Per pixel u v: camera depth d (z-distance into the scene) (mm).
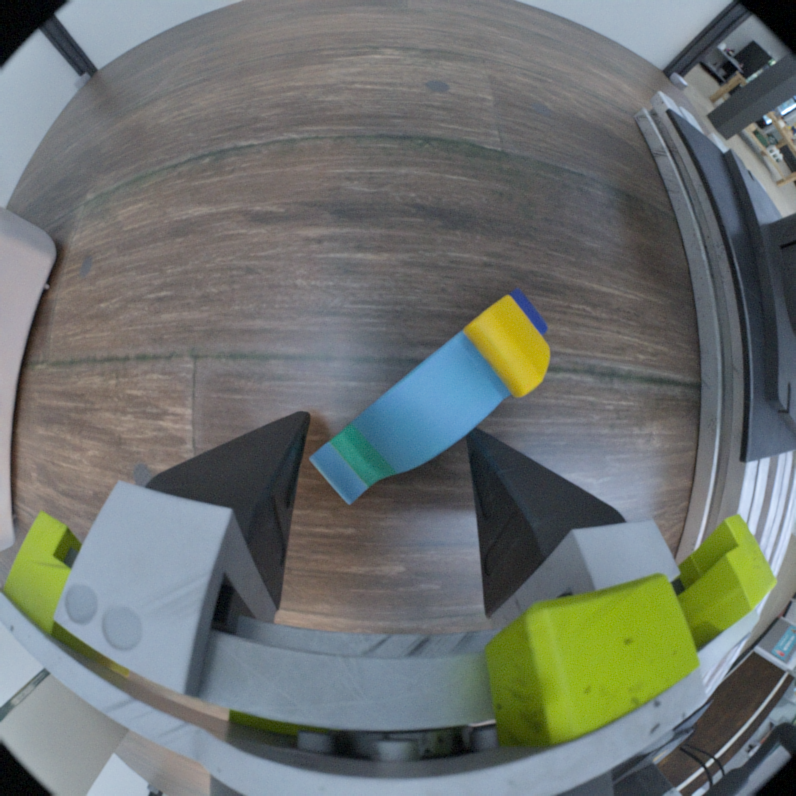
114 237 103
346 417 114
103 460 106
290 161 110
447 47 112
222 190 108
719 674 100
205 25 93
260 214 109
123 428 107
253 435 79
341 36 107
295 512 113
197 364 109
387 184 113
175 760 105
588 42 121
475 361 71
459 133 114
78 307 102
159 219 105
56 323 100
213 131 105
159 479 51
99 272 103
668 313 123
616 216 121
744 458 81
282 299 111
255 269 110
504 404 118
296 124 109
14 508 96
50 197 92
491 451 91
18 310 75
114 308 105
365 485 94
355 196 112
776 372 73
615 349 121
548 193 118
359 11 106
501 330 60
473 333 62
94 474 105
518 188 117
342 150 111
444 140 114
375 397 114
